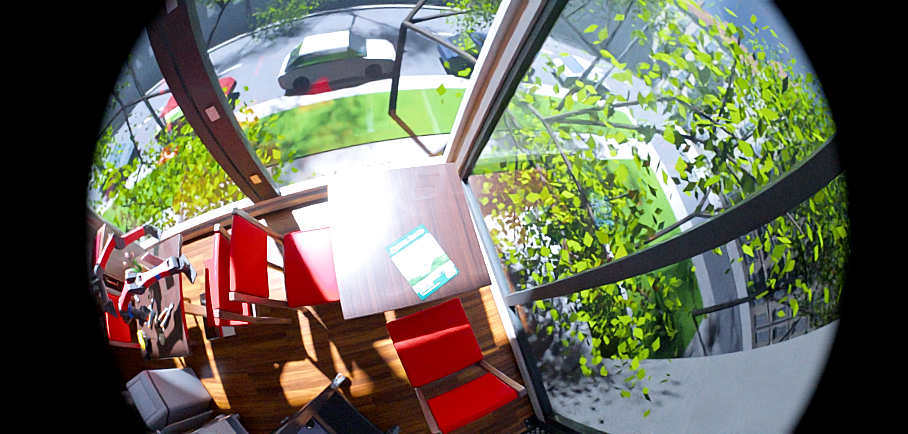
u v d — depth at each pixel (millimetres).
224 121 684
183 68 278
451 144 1788
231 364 996
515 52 951
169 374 453
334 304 1481
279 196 1475
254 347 1140
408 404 1369
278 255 1452
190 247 1121
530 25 798
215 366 913
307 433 640
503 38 972
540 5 689
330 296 1087
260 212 1464
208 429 429
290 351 1245
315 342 1338
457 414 752
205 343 940
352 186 1067
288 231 1539
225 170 943
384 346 1485
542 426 1361
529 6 736
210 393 780
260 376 1073
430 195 1169
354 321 1485
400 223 1075
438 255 1068
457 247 1113
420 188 1167
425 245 1068
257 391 1011
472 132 1559
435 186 1195
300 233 1143
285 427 466
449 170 1255
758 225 276
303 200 1621
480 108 1385
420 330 1164
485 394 851
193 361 807
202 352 893
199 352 876
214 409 731
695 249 483
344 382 1298
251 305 978
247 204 1355
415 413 1354
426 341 1150
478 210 1922
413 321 1173
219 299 578
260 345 1167
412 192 1147
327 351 1344
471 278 1079
